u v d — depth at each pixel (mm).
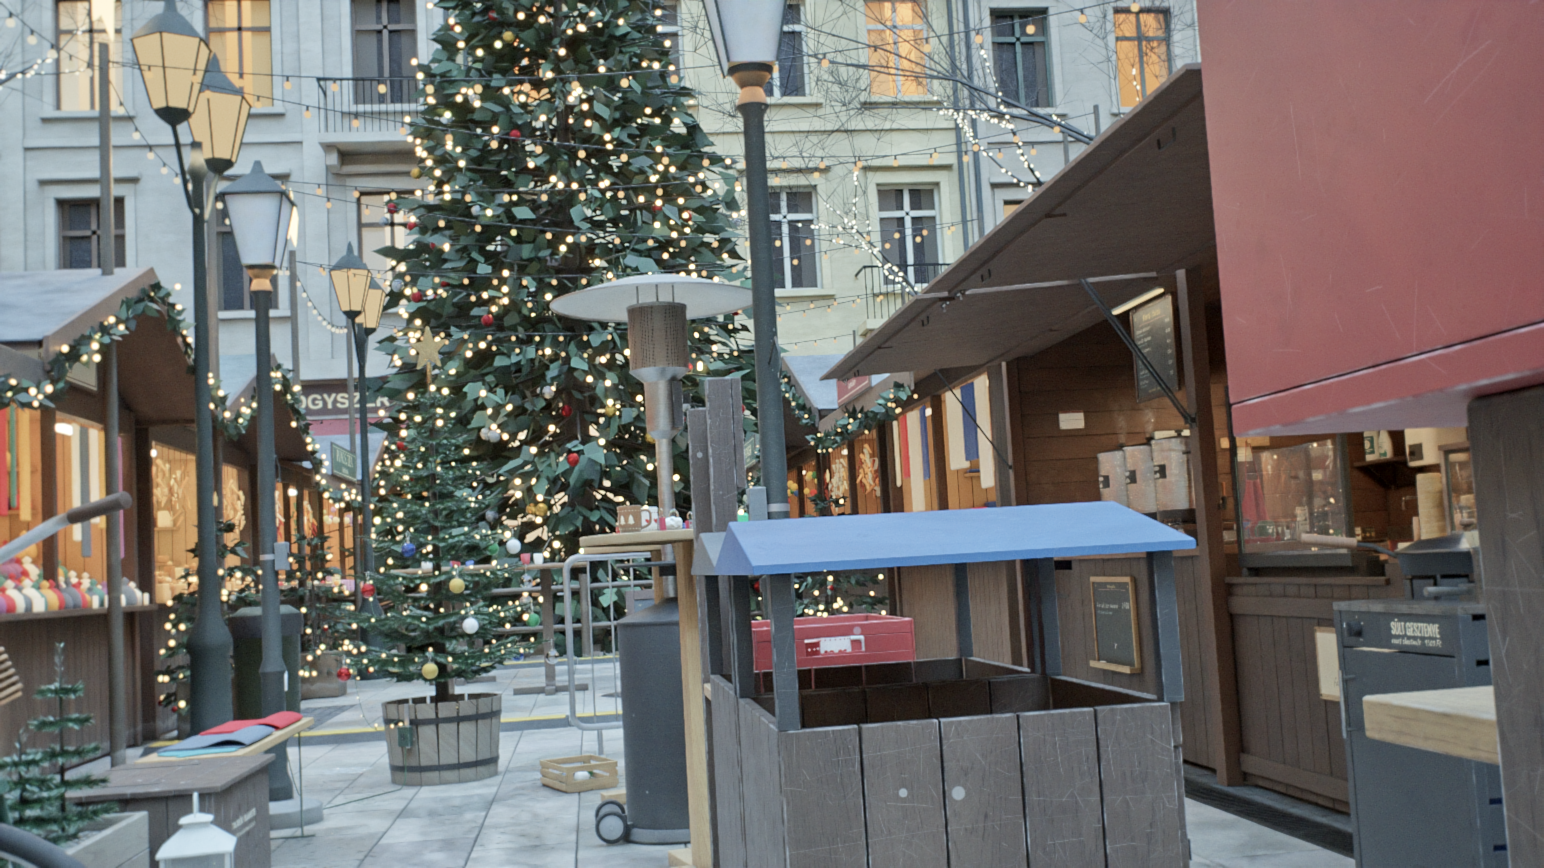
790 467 18359
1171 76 3328
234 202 6433
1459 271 445
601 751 8011
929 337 7153
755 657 2695
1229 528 6745
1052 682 2085
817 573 16721
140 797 4066
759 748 1795
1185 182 4385
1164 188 4434
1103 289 6286
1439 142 452
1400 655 3482
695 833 4637
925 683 2118
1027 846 1625
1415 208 467
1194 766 6431
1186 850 1665
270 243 6469
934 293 5962
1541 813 450
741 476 2654
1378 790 3608
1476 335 438
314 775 7929
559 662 16507
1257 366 582
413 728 7266
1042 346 8246
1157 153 3984
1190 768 6380
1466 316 443
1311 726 5284
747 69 4266
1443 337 455
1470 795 3222
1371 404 499
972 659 2522
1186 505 6820
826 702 2051
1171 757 1651
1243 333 593
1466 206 440
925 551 1635
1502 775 469
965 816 1615
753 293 4251
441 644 7549
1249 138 579
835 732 1605
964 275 5533
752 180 4267
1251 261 582
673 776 5355
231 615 10296
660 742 5371
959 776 1618
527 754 8328
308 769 8206
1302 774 5338
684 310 5675
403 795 6974
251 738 5155
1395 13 473
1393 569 4696
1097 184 4201
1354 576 5117
